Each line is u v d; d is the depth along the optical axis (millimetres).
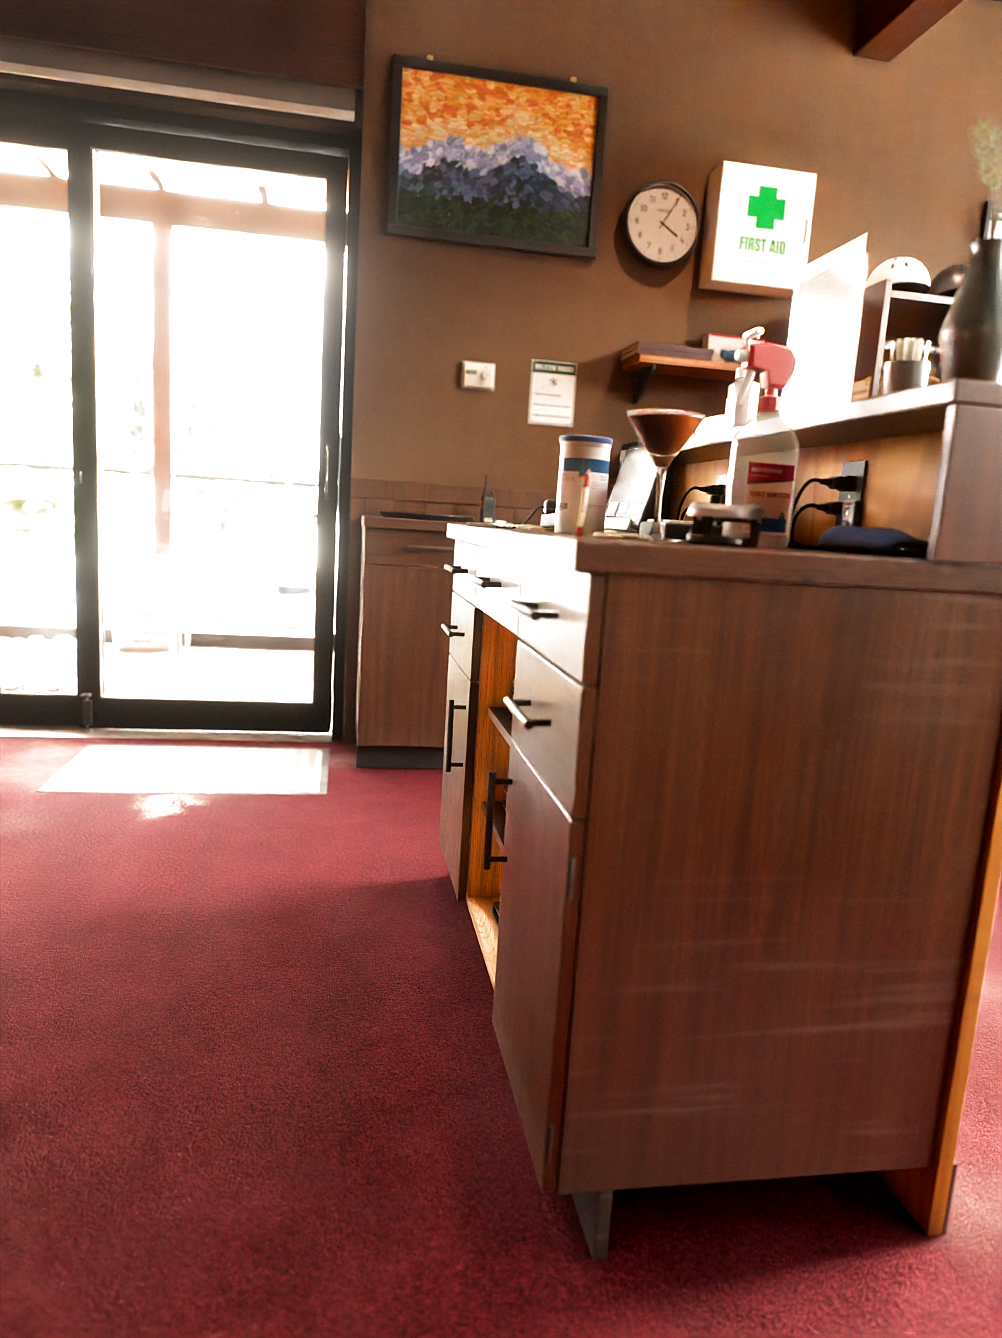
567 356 3550
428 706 3297
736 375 1779
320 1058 1567
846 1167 1218
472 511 3594
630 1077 1135
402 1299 1097
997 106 3666
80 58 3037
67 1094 1432
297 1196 1250
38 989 1728
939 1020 1201
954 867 1162
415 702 3286
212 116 3259
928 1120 1227
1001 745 1140
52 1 2956
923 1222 1259
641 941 1103
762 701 1074
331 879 2329
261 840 2569
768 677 1070
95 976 1788
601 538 1146
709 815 1089
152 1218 1196
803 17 3475
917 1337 1089
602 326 3553
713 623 1046
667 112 3451
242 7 3052
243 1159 1314
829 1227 1255
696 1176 1179
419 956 1952
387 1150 1351
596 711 1043
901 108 3601
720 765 1079
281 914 2111
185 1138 1350
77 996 1712
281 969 1860
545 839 1185
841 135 3580
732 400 1776
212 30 3049
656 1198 1289
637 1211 1262
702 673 1054
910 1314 1121
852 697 1093
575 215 3450
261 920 2074
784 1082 1176
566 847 1077
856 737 1104
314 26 3099
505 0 3286
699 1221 1251
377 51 3244
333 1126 1397
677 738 1064
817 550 1420
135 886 2213
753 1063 1163
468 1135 1396
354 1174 1298
